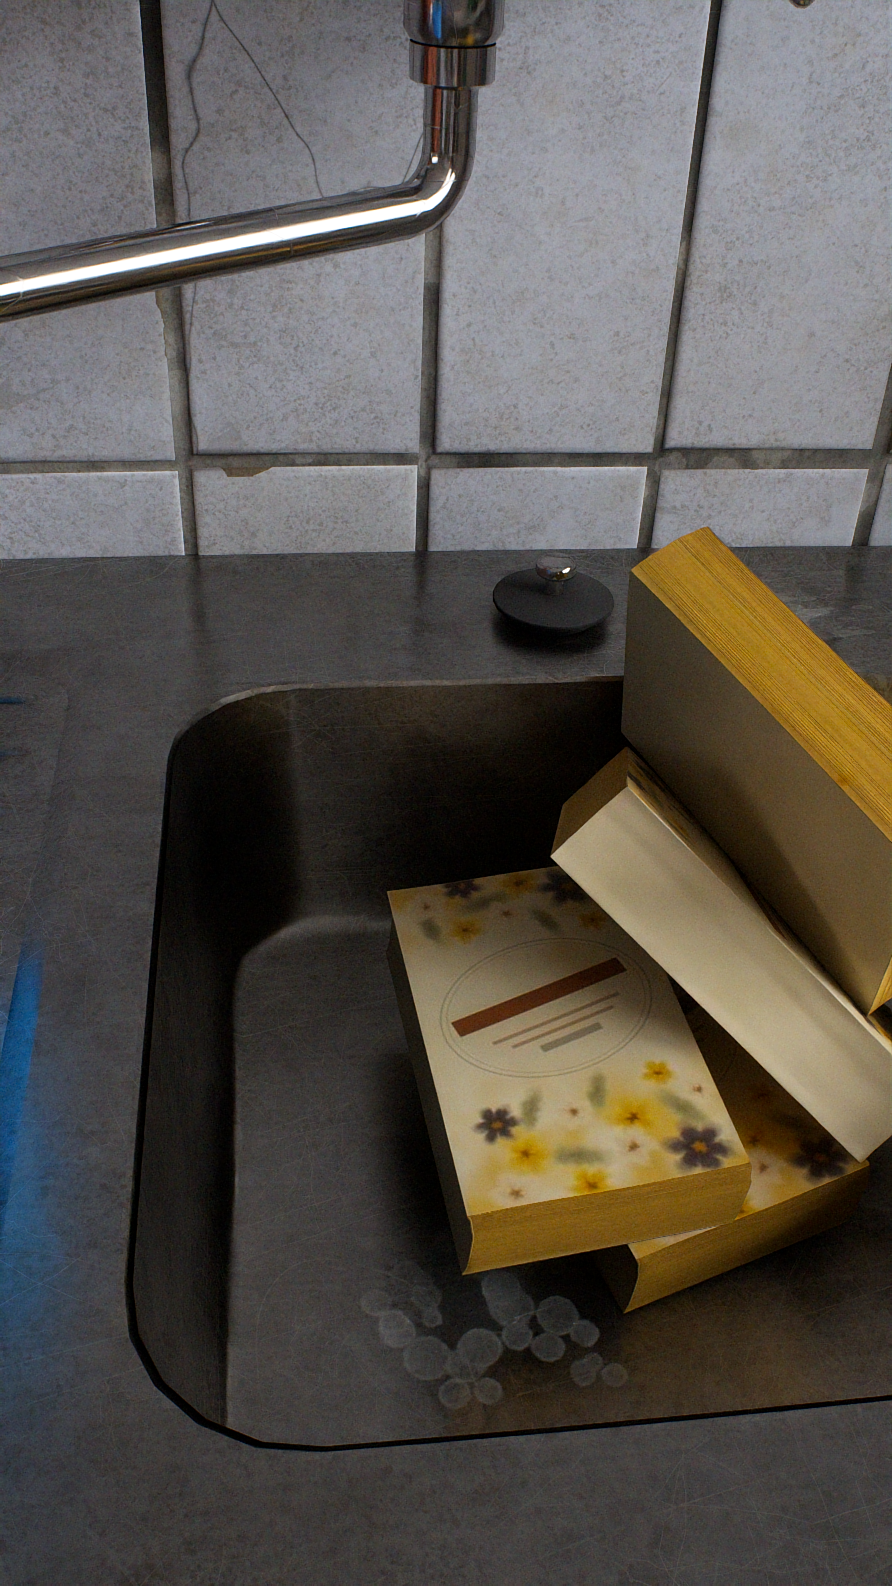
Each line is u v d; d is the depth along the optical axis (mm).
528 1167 516
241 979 692
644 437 736
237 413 704
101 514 729
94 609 702
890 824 488
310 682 657
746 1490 361
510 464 739
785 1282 572
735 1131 528
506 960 599
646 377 715
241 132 623
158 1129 475
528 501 752
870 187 667
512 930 613
